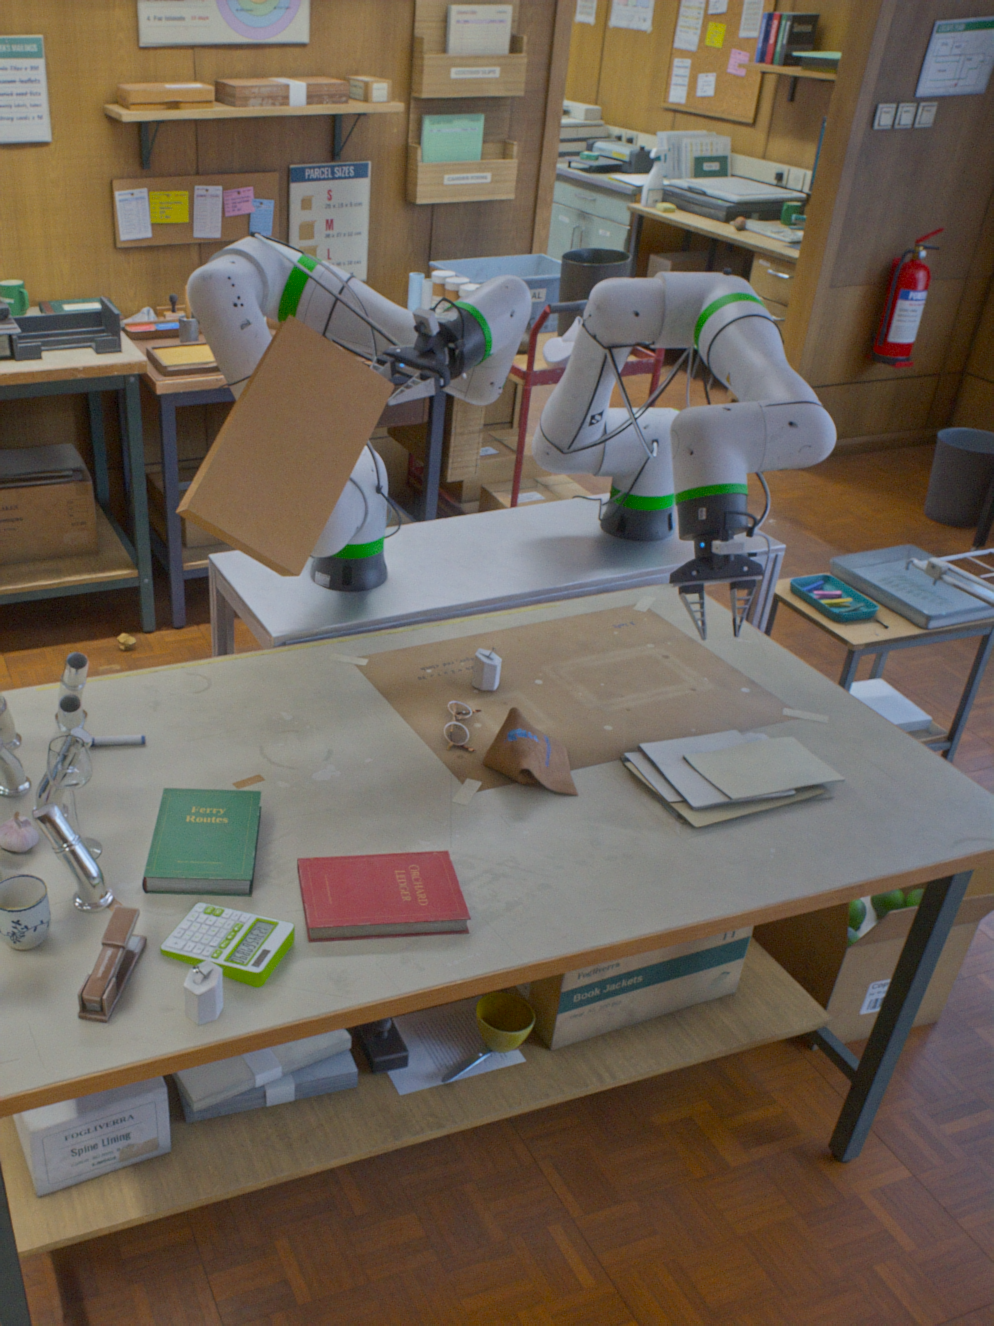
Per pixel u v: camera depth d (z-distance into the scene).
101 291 3.950
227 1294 1.997
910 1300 1.989
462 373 1.984
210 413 4.280
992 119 4.692
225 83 3.618
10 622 3.979
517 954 1.548
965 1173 2.197
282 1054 2.042
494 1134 2.267
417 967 1.527
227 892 1.641
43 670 3.716
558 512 2.724
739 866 1.701
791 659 2.196
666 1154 2.233
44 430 4.126
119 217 3.833
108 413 4.167
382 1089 2.069
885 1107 2.325
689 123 6.667
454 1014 2.215
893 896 2.451
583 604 2.380
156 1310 1.973
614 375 2.183
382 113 3.944
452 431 3.878
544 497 4.092
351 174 4.005
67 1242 1.838
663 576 2.500
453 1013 2.217
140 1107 1.876
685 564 1.854
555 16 3.949
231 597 2.443
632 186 6.198
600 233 6.503
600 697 2.082
